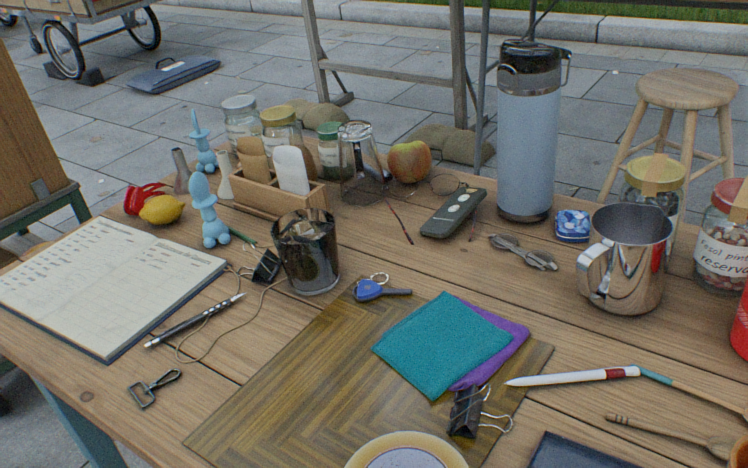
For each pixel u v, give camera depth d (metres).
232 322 0.772
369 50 3.972
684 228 0.824
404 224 0.910
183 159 1.052
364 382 0.661
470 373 0.643
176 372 0.710
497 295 0.756
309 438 0.609
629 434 0.574
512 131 0.792
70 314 0.808
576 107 2.906
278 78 3.727
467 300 0.755
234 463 0.595
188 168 1.070
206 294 0.825
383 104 3.205
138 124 3.369
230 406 0.655
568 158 2.514
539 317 0.716
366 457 0.528
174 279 0.846
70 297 0.845
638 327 0.685
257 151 0.955
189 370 0.710
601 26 3.521
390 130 2.932
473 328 0.694
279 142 1.045
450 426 0.592
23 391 1.765
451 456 0.519
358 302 0.772
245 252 0.897
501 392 0.629
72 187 1.581
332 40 4.246
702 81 1.925
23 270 0.909
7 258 1.761
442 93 3.237
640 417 0.588
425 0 4.420
